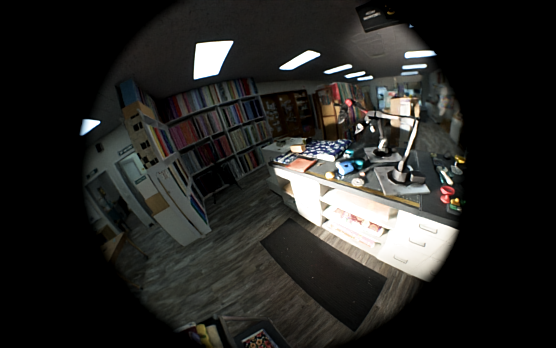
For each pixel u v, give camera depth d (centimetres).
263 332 43.8
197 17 56.6
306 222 163.0
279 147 201.5
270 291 89.6
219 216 224.0
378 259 81.1
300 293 81.6
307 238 138.5
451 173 36.4
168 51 81.5
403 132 150.3
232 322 60.4
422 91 407.2
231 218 211.5
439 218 28.1
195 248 157.4
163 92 168.2
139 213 208.2
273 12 80.2
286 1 63.9
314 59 264.3
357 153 116.3
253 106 332.7
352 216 99.5
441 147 159.4
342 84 252.8
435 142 187.0
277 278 101.9
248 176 355.7
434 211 31.9
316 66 331.2
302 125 532.1
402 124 146.5
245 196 266.7
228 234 177.0
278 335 42.8
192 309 68.6
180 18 47.9
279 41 152.0
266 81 408.2
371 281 65.9
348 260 95.3
